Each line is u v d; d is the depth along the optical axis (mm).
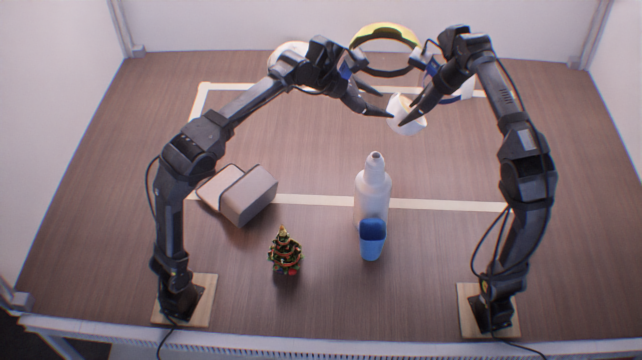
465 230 1265
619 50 1468
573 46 1681
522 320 1096
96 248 1249
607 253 1202
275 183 1261
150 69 1746
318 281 1180
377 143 1473
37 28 1221
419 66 1045
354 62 1041
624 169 1390
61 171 1407
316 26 1712
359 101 1082
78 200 1355
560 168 1397
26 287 1170
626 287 1134
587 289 1138
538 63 1733
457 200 1328
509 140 829
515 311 1103
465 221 1283
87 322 1114
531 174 815
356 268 1201
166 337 1081
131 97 1646
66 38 1380
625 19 1413
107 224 1299
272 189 1273
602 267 1176
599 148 1449
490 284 982
